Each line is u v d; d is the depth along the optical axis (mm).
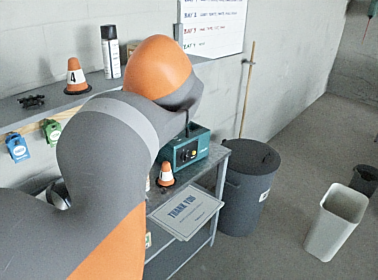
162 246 1402
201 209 1620
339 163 2944
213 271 1826
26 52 876
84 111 328
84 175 282
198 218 1557
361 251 1909
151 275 1654
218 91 1958
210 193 1759
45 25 884
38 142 1063
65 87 942
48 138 969
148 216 1581
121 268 233
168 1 1252
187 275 1802
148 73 434
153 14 1223
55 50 954
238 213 1909
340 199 1899
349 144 3321
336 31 4048
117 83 964
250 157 1759
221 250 1978
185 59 466
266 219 2237
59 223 231
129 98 349
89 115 319
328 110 4277
